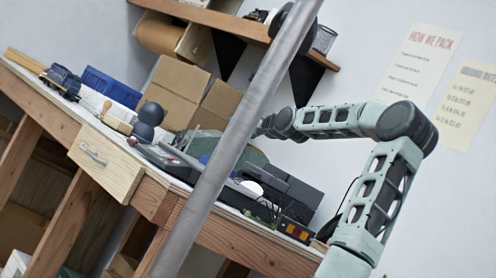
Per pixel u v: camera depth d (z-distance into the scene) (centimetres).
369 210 198.2
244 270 323.0
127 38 466.1
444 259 258.0
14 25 441.3
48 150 447.2
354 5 349.1
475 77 278.2
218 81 350.6
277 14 197.3
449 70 289.6
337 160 317.7
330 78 341.8
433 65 296.7
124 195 242.1
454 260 254.7
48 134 462.2
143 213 233.8
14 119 453.2
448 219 263.3
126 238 389.7
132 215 424.8
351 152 313.2
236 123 147.4
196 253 366.3
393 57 316.0
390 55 317.9
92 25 457.0
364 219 197.5
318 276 194.2
